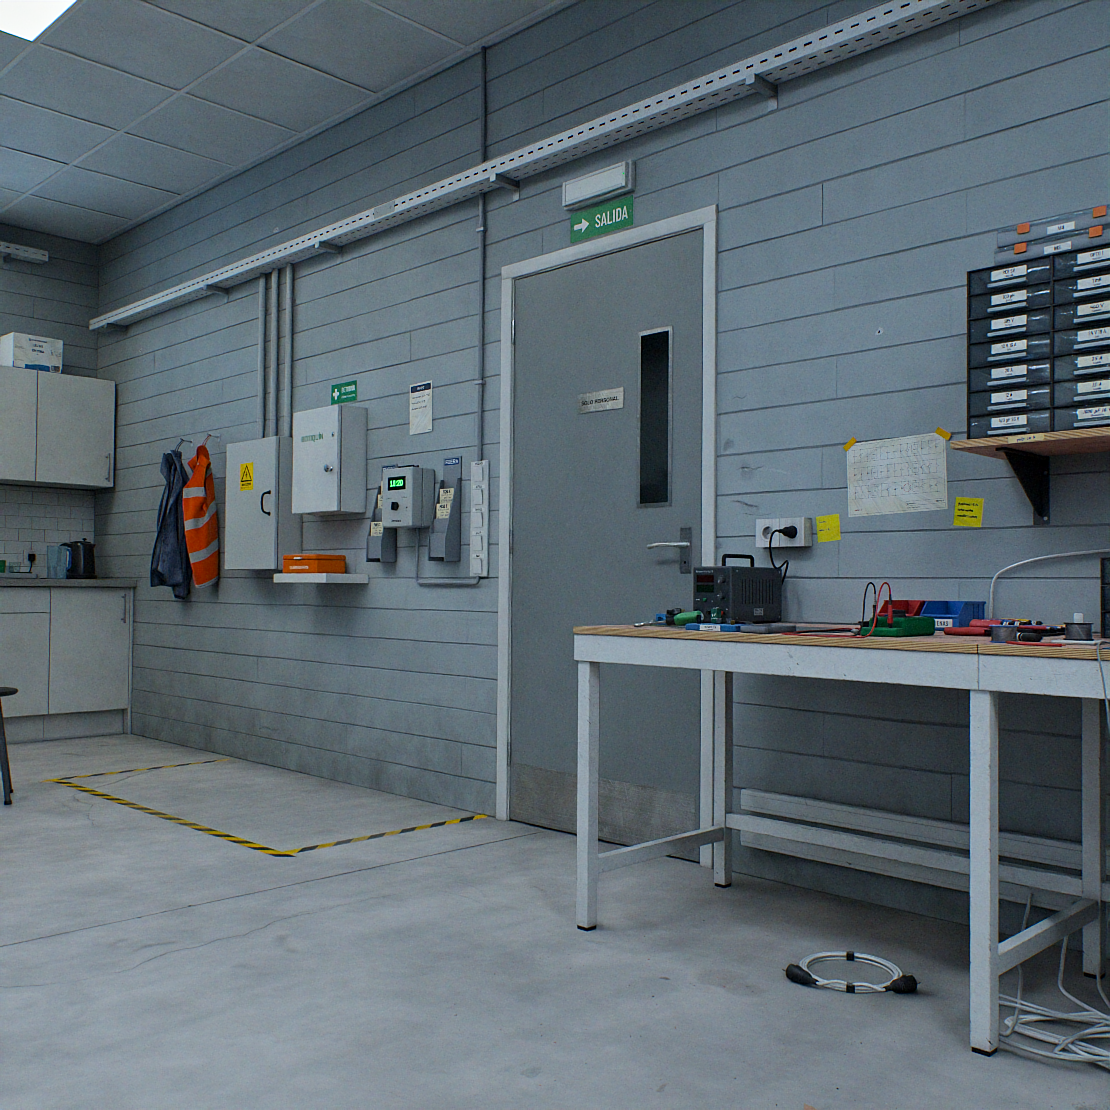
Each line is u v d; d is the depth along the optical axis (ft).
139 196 19.832
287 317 17.264
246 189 18.485
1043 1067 6.698
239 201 18.641
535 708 13.311
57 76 15.167
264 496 16.904
